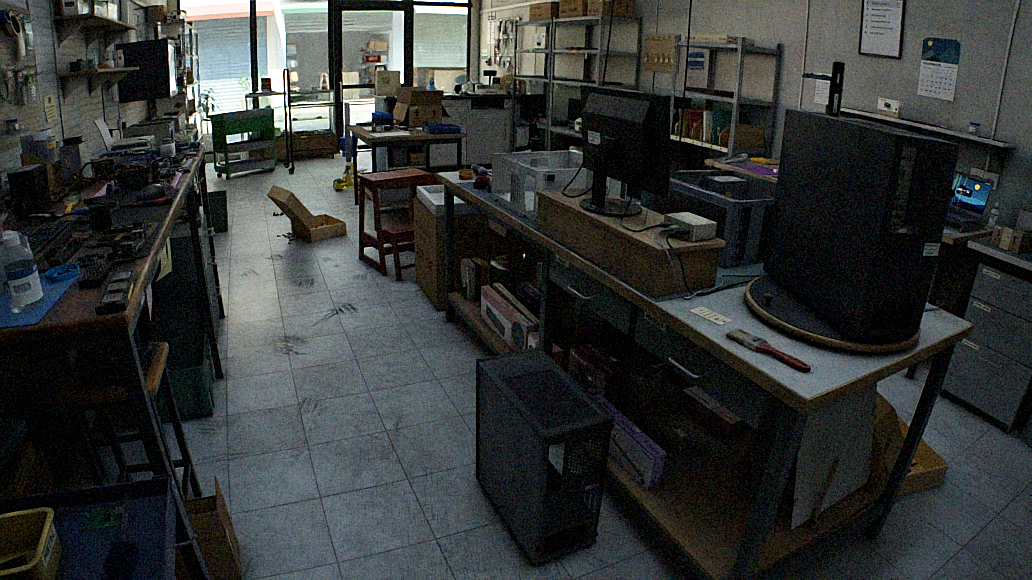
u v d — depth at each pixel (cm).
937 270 236.2
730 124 399.4
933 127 263.2
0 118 187.4
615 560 159.9
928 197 103.1
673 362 133.0
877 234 104.9
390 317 311.9
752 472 154.7
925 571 143.4
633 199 241.9
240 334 285.6
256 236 442.5
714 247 144.5
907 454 147.0
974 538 153.0
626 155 158.2
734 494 162.0
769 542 142.6
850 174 112.6
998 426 211.8
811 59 355.0
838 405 146.6
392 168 662.9
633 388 204.8
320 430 214.8
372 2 775.3
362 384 247.6
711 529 148.8
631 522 174.9
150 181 171.1
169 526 75.0
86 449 131.7
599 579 153.2
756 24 393.1
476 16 853.9
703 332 125.1
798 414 104.9
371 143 438.3
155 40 407.7
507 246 330.7
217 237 439.0
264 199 558.2
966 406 228.0
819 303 126.1
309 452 201.8
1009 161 241.8
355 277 365.3
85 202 159.5
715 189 199.8
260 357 264.7
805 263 131.5
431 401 237.7
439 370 261.6
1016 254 199.0
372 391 242.8
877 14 298.4
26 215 148.1
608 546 165.3
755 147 403.8
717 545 143.0
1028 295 192.7
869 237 107.5
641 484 167.2
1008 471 182.7
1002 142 233.3
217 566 137.0
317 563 153.7
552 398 157.1
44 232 125.5
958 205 253.1
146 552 71.8
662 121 144.0
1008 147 241.0
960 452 197.3
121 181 172.8
